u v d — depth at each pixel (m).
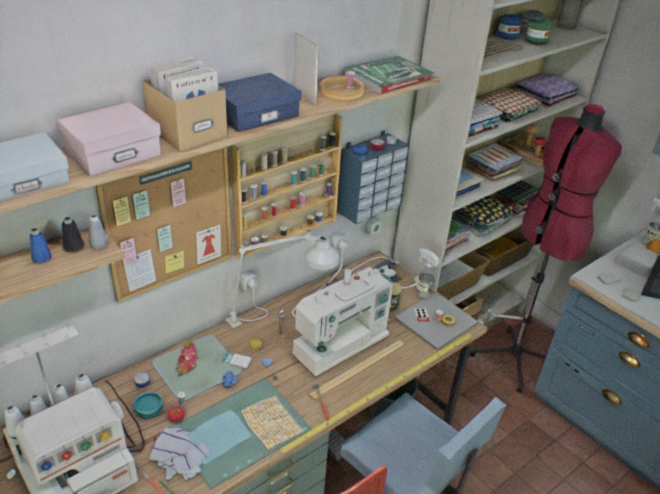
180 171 2.259
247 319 2.803
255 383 2.511
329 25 2.369
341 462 3.126
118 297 2.358
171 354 2.612
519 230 3.796
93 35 1.848
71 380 2.436
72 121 1.863
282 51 2.294
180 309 2.612
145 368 2.550
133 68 1.974
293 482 2.408
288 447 2.279
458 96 2.656
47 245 1.984
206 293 2.660
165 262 2.423
